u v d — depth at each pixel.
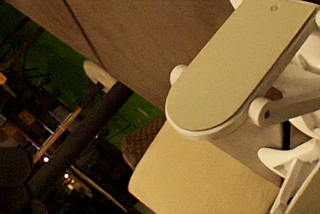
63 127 4.224
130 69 0.444
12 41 6.765
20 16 5.043
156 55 0.368
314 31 0.191
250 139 0.381
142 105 4.545
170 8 0.288
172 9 0.287
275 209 0.270
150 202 0.857
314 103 0.191
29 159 0.187
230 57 0.189
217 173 0.815
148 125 1.056
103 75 4.267
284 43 0.183
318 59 0.222
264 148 0.367
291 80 0.208
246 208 0.773
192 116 0.178
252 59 0.184
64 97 7.548
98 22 0.398
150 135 0.998
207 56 0.195
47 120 9.905
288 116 0.182
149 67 0.403
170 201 0.832
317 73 0.232
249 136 0.377
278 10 0.195
